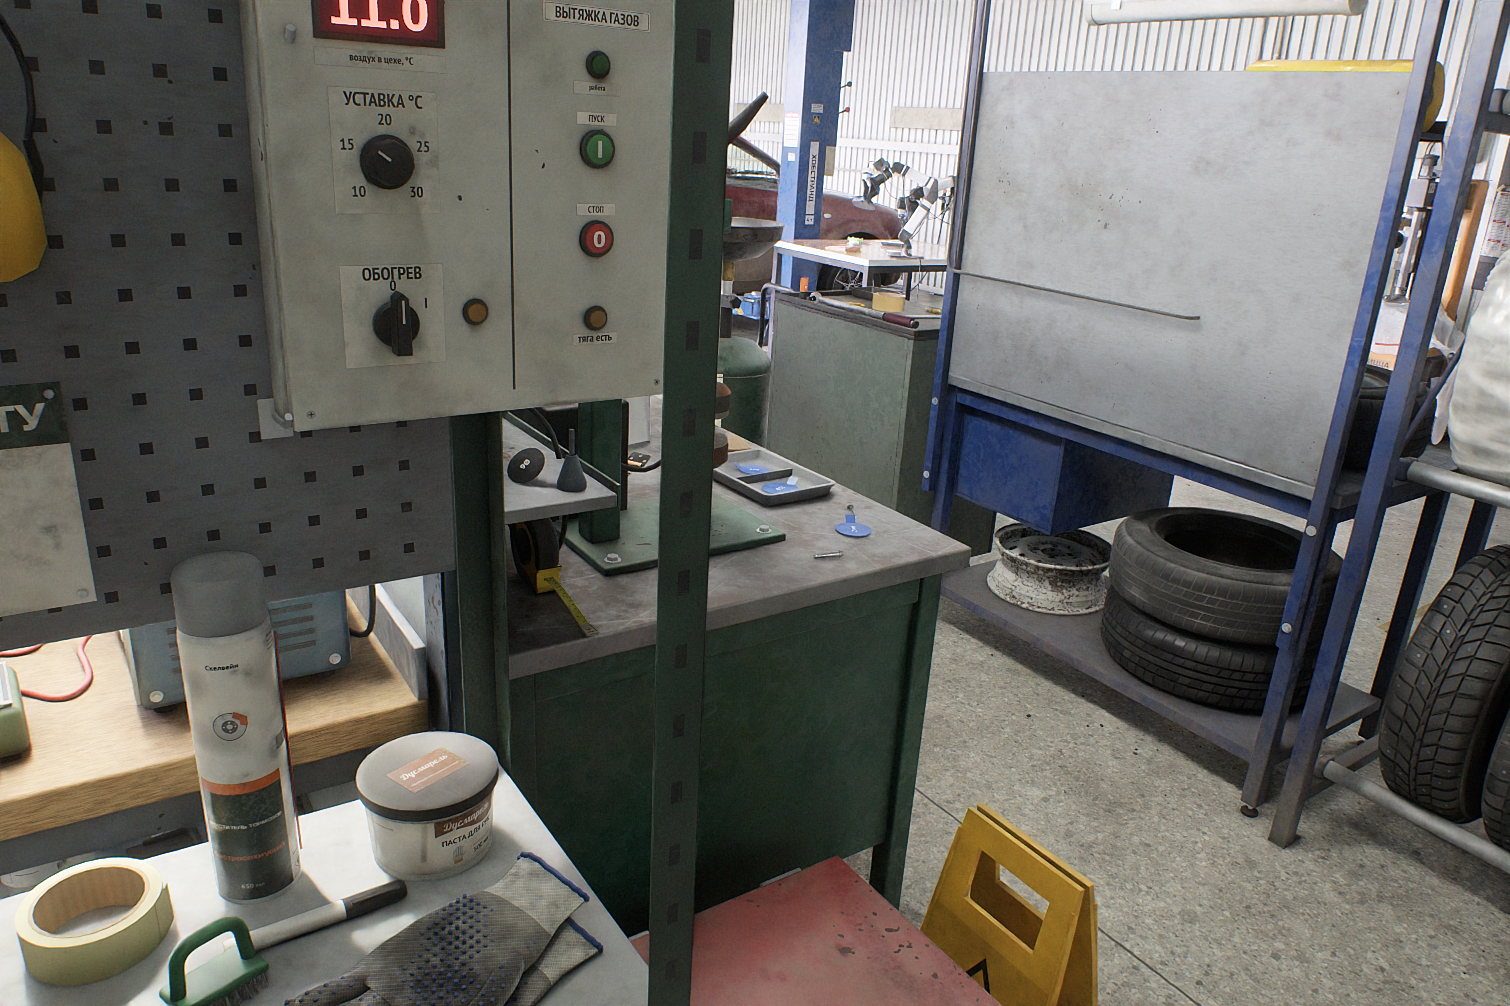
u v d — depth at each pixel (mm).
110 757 912
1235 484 2266
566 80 788
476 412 831
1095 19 2521
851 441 3274
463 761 899
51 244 686
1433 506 2431
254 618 761
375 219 741
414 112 733
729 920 1220
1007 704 2779
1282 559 2796
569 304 847
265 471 812
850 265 5750
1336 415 2006
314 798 1914
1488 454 1871
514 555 1264
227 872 812
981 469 2954
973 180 2739
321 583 866
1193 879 2136
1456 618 1975
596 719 1208
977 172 2723
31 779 874
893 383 3070
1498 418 1814
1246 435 2201
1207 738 2413
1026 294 2647
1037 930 1342
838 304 3314
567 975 777
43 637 756
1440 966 1923
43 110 661
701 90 532
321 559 859
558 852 910
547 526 1199
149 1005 721
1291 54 7135
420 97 732
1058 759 2540
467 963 737
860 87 10882
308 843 898
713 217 559
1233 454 2232
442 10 722
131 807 908
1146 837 2263
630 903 1331
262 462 809
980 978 1325
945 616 3278
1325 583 2407
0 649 742
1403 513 4554
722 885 1419
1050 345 2606
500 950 752
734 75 12743
